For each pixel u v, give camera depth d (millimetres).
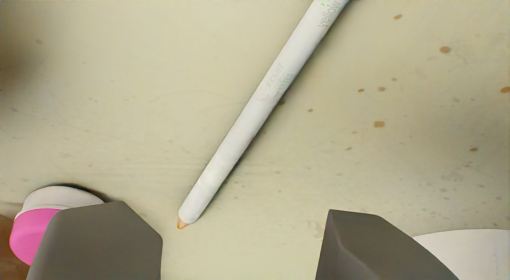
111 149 346
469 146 323
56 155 353
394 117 314
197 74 305
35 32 296
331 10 262
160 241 187
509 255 358
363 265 187
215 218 380
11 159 359
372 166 339
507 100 301
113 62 304
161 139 338
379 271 184
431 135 320
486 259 358
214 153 342
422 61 289
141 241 187
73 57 304
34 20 291
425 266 190
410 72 294
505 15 269
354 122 318
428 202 355
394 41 283
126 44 296
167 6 280
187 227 389
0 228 404
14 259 427
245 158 342
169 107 321
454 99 303
